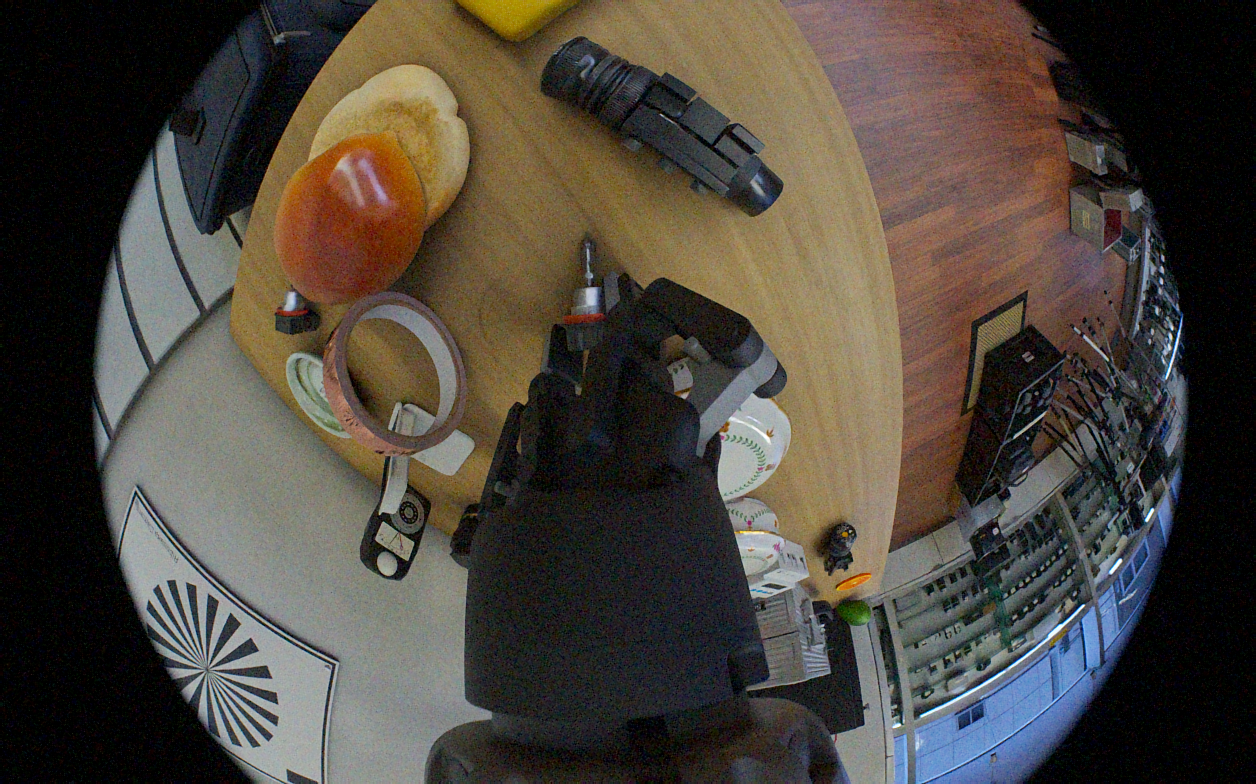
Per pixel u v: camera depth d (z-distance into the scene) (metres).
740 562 0.074
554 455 0.113
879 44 0.415
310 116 0.086
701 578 0.059
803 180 0.136
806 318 0.187
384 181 0.099
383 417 0.250
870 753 0.533
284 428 0.240
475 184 0.139
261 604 0.134
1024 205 0.580
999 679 0.821
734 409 0.092
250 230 0.121
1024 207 0.585
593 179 0.142
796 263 0.165
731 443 0.174
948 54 0.327
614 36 0.093
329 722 0.114
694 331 0.094
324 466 0.277
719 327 0.088
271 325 0.182
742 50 0.095
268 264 0.145
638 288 0.157
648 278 0.176
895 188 0.721
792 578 0.355
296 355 0.177
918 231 0.794
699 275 0.174
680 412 0.086
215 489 0.133
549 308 0.187
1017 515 1.612
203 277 0.128
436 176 0.119
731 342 0.083
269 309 0.171
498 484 0.133
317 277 0.110
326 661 0.164
